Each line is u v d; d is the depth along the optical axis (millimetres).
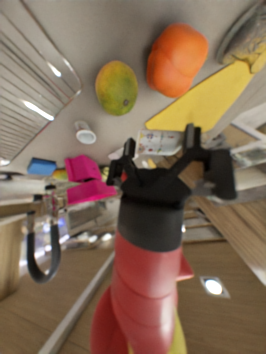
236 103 297
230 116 363
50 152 270
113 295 79
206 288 750
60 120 189
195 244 1284
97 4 91
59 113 162
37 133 186
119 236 82
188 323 597
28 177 369
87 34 105
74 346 646
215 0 108
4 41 95
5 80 120
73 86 145
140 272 64
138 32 114
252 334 493
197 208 1993
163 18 109
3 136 187
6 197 557
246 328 517
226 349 474
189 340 532
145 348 60
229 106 296
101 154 360
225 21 125
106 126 237
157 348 60
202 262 987
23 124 177
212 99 249
